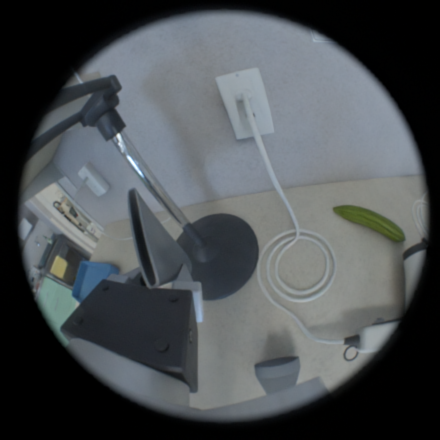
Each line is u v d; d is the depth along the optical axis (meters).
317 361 0.114
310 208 0.290
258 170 0.322
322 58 0.107
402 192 0.193
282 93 0.181
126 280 0.088
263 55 0.131
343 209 0.232
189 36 0.107
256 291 0.228
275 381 0.087
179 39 0.110
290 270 0.230
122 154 0.123
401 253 0.137
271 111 0.213
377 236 0.186
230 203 0.380
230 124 0.244
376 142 0.188
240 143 0.274
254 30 0.095
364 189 0.257
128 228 0.481
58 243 0.872
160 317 0.056
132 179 0.367
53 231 1.057
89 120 0.084
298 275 0.219
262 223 0.311
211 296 0.235
